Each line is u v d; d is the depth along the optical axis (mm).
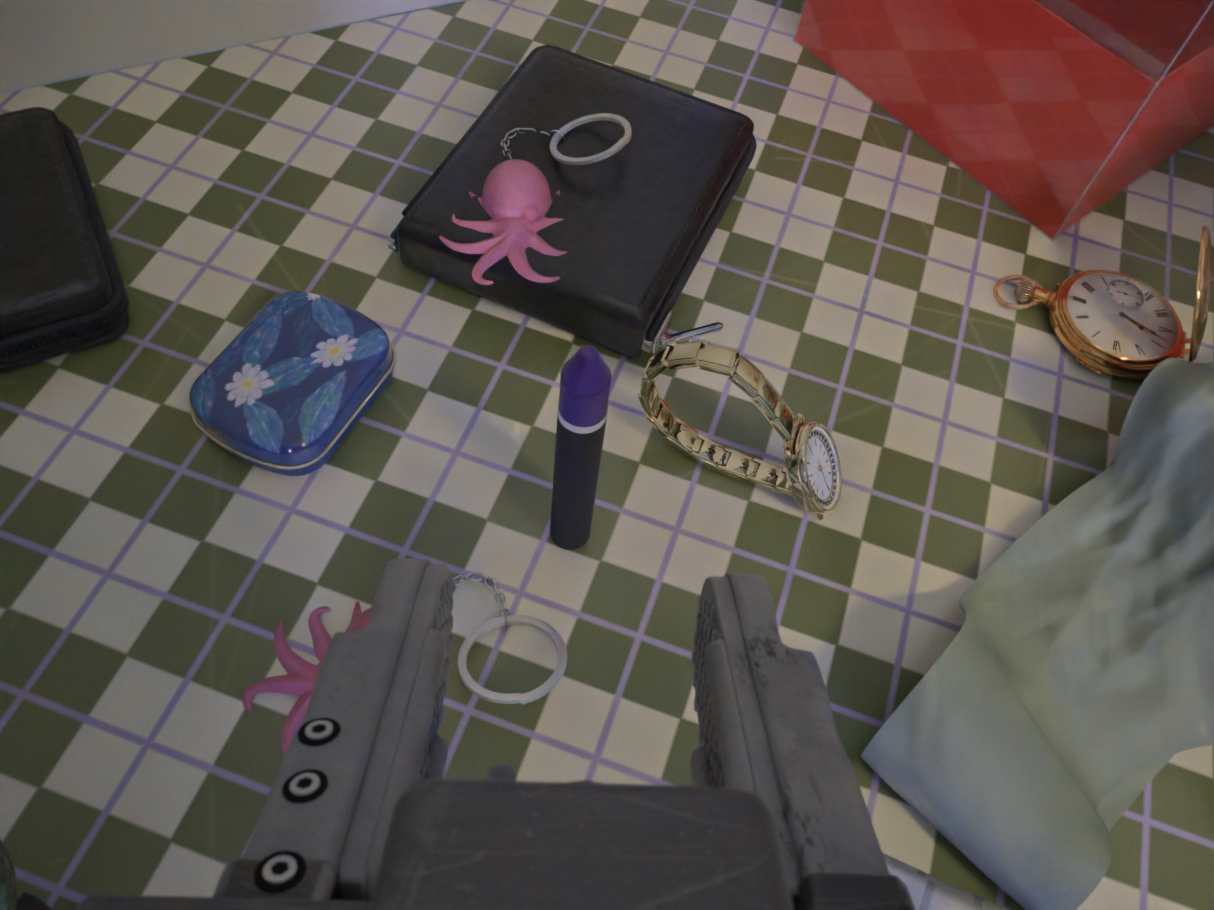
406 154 374
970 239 379
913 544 304
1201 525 279
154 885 234
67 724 252
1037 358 350
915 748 243
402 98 391
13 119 330
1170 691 277
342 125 379
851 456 319
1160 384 287
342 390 294
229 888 103
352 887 107
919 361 344
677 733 266
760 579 170
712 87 413
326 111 383
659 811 77
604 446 312
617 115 347
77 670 259
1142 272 378
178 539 282
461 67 405
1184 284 377
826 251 368
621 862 73
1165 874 258
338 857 109
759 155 393
